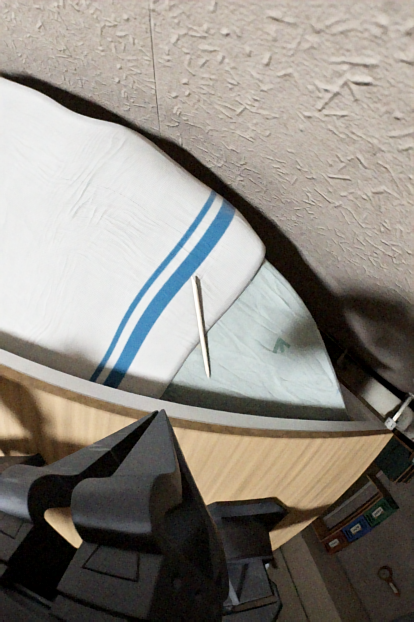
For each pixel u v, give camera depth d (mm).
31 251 186
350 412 382
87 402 185
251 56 68
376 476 2262
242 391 277
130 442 79
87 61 109
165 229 205
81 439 190
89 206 185
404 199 97
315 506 328
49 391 173
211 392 270
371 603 1025
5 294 192
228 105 120
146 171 183
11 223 171
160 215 199
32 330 210
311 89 72
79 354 229
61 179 169
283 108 97
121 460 70
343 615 948
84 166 169
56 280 201
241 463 233
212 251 218
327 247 260
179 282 223
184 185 197
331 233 218
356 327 539
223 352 256
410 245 128
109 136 165
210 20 52
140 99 158
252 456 231
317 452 254
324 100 74
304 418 314
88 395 197
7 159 146
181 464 77
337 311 553
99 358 234
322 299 565
